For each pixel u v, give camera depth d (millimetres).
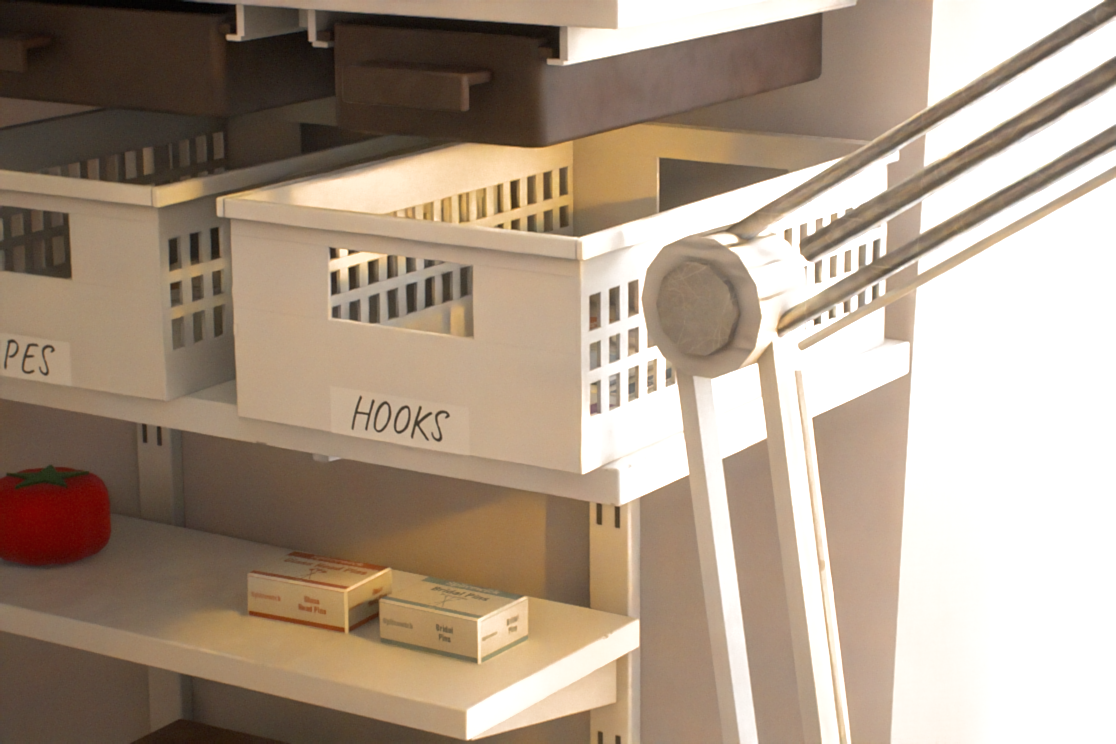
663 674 1441
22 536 1499
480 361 1102
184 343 1210
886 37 1297
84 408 1248
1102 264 1216
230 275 1232
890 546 1351
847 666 1379
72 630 1432
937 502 1264
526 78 1084
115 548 1550
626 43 1109
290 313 1150
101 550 1546
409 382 1124
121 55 1197
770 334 1034
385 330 1125
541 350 1084
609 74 1124
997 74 960
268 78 1196
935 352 1247
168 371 1203
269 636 1402
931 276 994
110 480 1632
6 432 1672
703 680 1428
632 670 1440
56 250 1539
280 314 1154
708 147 1330
